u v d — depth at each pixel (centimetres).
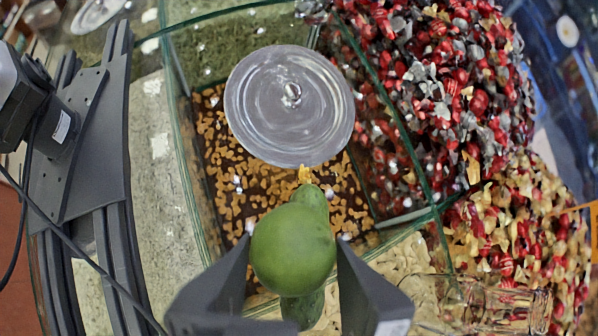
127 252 20.1
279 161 27.3
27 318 60.8
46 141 15.3
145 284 22.0
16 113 9.0
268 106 30.0
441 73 23.2
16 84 7.8
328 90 31.9
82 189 19.4
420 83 26.1
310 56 32.0
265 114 29.7
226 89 29.0
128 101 27.0
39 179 17.8
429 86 24.9
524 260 17.9
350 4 33.0
